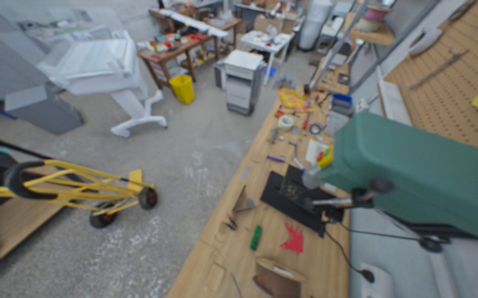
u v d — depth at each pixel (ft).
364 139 0.760
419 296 1.207
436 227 0.944
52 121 5.702
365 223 1.997
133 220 4.424
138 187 4.975
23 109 4.965
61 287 3.483
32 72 6.616
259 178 2.541
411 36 2.914
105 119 6.829
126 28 10.254
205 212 4.695
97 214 3.417
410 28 2.945
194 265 1.784
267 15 8.629
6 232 3.605
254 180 2.512
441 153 0.737
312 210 1.618
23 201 4.043
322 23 11.584
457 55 1.713
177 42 7.336
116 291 3.505
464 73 1.596
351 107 3.669
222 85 8.387
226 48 11.231
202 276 1.728
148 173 5.363
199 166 5.678
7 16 6.268
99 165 5.423
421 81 2.100
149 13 10.969
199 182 5.287
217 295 1.641
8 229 3.644
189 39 7.687
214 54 10.190
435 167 0.680
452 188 0.618
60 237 4.057
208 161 5.839
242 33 15.234
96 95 7.829
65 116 5.891
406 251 1.425
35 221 3.782
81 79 3.859
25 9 6.568
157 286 3.603
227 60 5.421
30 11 6.699
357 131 0.810
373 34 3.433
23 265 3.668
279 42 8.069
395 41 3.180
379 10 3.174
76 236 4.094
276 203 2.211
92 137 6.163
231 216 2.144
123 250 3.978
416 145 0.759
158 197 4.876
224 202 2.257
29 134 6.041
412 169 0.664
